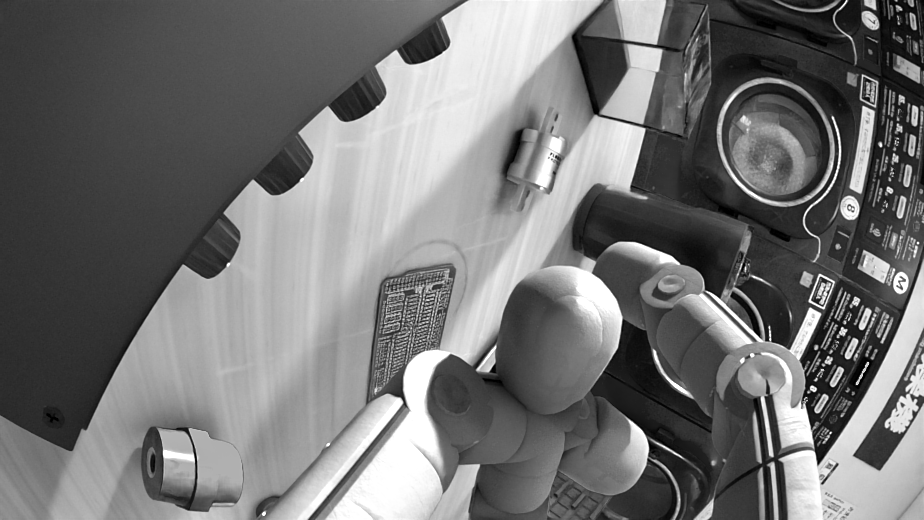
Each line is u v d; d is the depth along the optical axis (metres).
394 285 0.196
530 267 0.298
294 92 0.055
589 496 1.652
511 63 0.193
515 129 0.219
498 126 0.208
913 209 0.720
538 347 0.056
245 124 0.052
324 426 0.200
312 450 0.200
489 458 0.064
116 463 0.105
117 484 0.106
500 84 0.194
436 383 0.059
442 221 0.207
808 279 1.130
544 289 0.058
